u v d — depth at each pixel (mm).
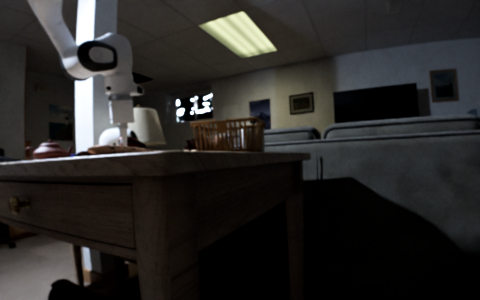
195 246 314
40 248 2160
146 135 1455
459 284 739
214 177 390
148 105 5826
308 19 2896
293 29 3138
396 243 835
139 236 292
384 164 844
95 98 1493
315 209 942
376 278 855
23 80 2978
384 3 2518
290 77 4367
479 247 709
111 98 762
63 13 2416
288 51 3826
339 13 2757
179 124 5442
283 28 3108
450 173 752
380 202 849
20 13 2258
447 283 756
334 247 920
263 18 2859
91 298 1065
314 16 2828
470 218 725
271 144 1028
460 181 739
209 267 1162
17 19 2351
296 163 832
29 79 3807
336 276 918
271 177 627
